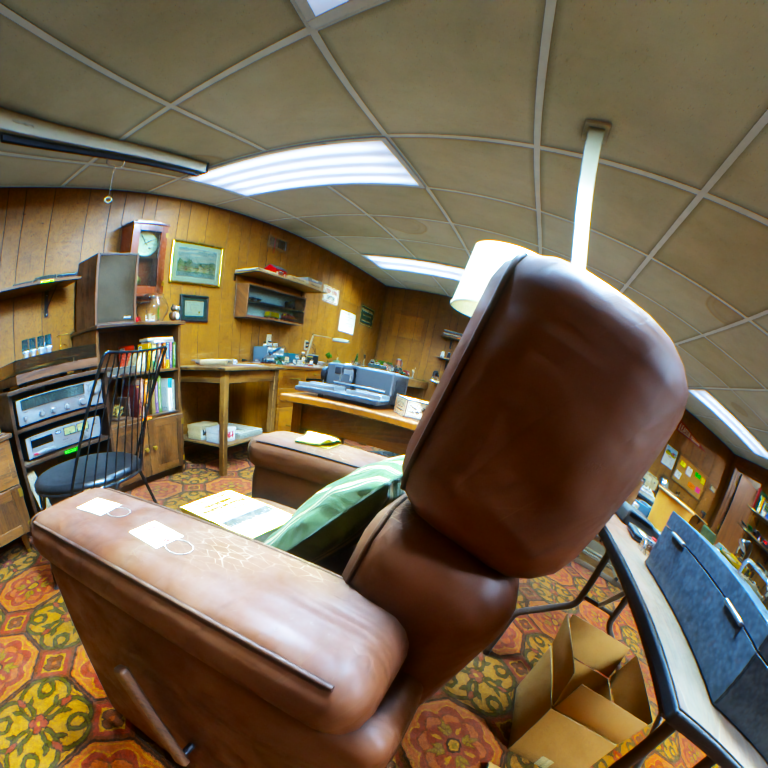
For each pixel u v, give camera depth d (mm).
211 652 357
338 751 361
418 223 1044
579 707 741
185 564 388
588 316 101
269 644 327
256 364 1982
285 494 908
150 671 527
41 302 903
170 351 1591
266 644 327
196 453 2580
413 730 1000
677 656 188
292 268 1966
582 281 84
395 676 369
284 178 641
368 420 872
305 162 453
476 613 316
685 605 221
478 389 194
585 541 232
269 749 451
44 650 1059
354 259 2210
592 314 98
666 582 264
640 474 169
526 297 122
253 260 1659
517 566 269
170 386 1766
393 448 890
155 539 421
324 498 477
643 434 138
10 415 994
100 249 861
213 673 411
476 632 331
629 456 157
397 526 329
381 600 363
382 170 449
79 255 807
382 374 840
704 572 190
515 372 168
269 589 369
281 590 370
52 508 482
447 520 281
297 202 989
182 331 1761
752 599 113
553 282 99
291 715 350
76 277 830
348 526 463
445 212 765
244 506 732
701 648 184
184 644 380
